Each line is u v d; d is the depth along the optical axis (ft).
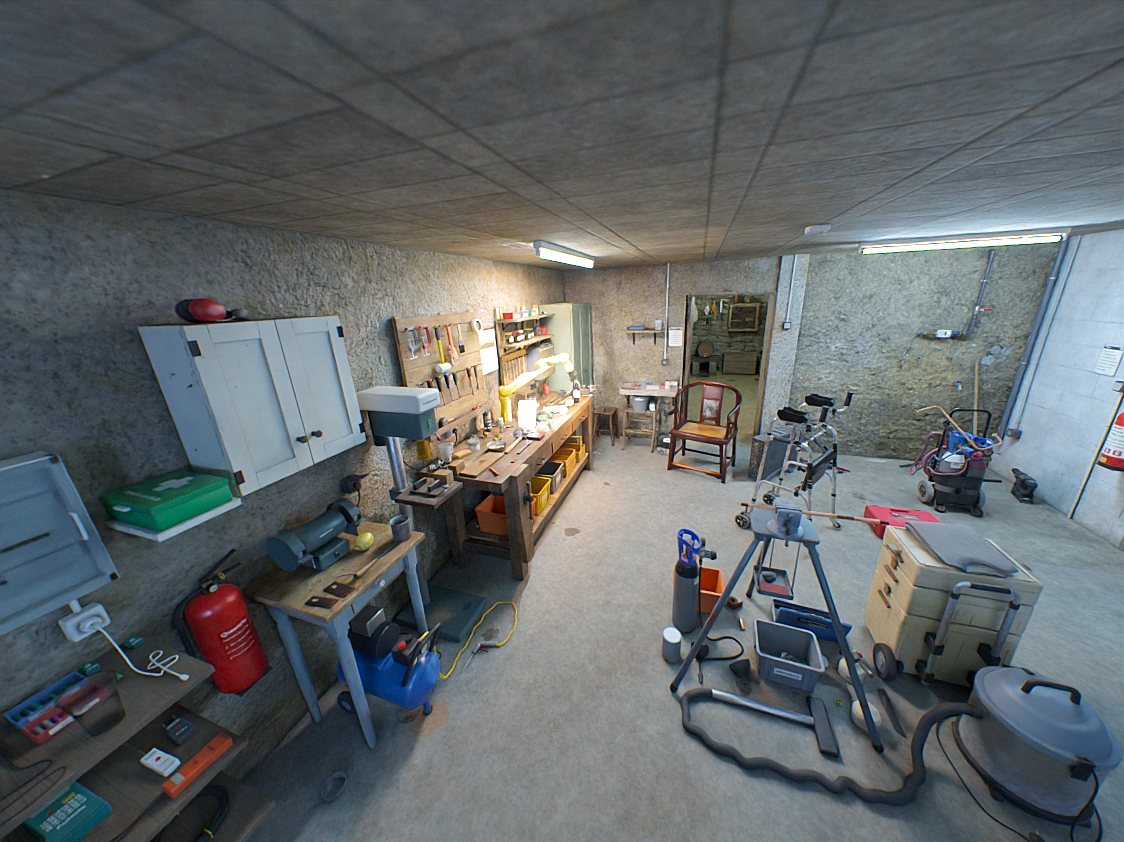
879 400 13.533
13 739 3.092
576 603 7.997
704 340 28.734
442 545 9.149
